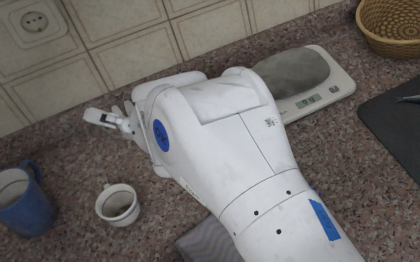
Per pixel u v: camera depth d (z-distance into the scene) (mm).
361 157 781
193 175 359
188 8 810
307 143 803
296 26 956
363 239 681
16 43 668
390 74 915
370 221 701
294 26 953
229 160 349
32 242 680
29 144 783
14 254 666
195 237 670
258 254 334
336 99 855
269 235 332
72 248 674
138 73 841
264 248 332
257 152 363
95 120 523
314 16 965
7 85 710
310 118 841
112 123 523
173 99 355
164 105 356
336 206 719
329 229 344
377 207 717
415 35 987
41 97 759
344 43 980
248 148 361
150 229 696
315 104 837
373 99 864
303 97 849
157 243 680
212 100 377
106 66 793
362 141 804
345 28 1014
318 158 781
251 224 338
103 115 527
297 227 334
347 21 1031
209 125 355
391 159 777
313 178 755
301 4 949
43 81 743
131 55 808
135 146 804
